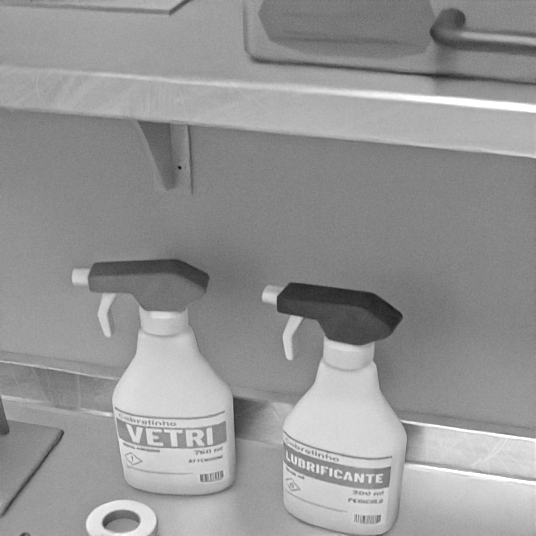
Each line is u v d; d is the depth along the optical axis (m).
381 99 0.472
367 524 0.856
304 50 0.493
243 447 0.971
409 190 0.796
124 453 0.895
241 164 0.820
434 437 0.920
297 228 0.844
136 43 0.535
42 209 0.899
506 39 0.429
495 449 0.911
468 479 0.930
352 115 0.480
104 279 0.783
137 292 0.789
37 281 0.954
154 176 0.842
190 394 0.842
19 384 1.016
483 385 0.898
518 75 0.474
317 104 0.481
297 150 0.799
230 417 0.873
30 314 0.983
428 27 0.470
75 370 0.987
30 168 0.875
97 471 0.942
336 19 0.479
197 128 0.809
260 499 0.910
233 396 0.952
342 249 0.846
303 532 0.874
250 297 0.902
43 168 0.871
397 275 0.848
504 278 0.824
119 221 0.886
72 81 0.507
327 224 0.835
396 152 0.778
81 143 0.845
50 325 0.986
